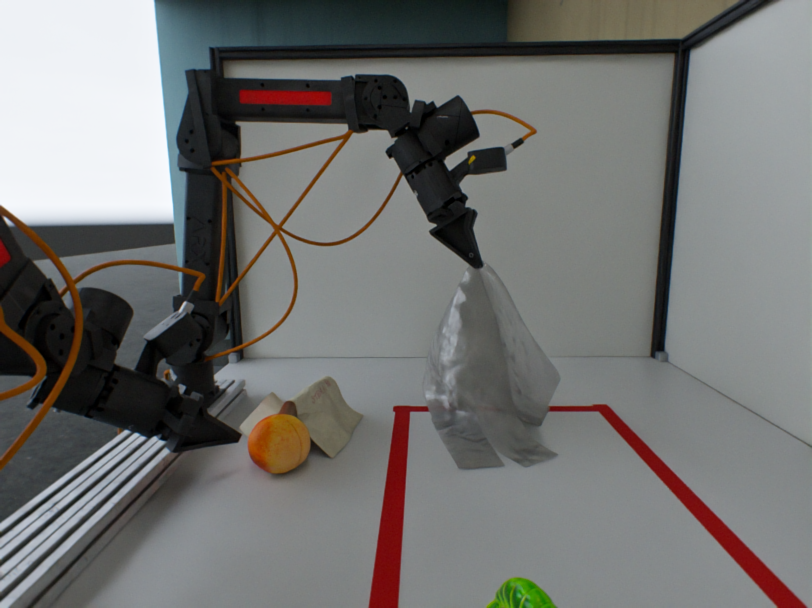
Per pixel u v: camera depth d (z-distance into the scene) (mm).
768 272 763
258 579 444
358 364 1069
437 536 500
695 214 961
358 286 1091
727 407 819
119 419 504
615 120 1020
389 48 988
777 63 743
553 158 1036
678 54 981
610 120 1021
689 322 984
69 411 487
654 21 1431
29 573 418
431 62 1007
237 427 759
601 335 1100
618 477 607
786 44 725
